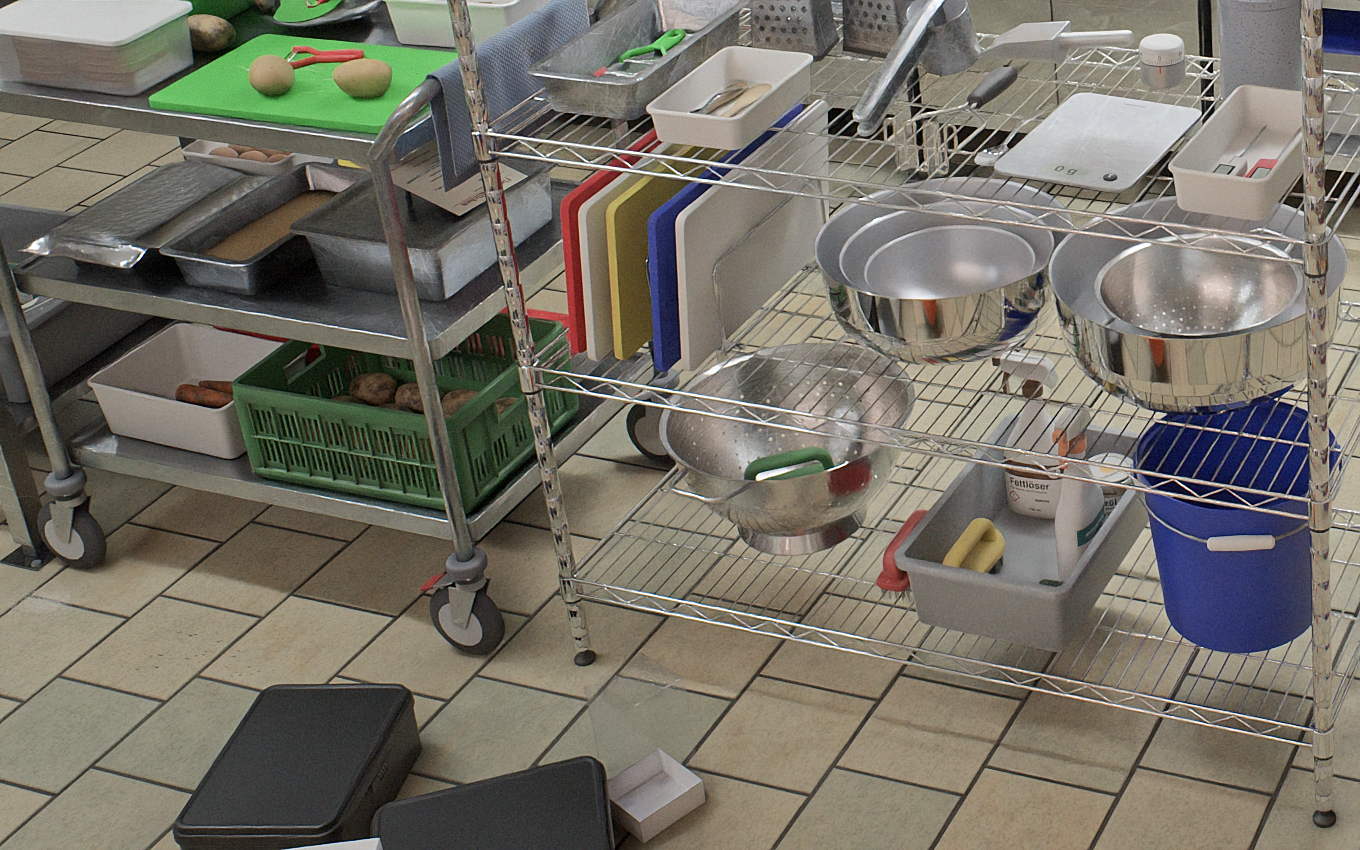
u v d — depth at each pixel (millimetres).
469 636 3236
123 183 4799
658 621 3326
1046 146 2733
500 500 3245
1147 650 3229
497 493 3253
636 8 3102
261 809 2824
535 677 3213
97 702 3190
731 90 2919
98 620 3369
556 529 3133
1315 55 2415
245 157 3546
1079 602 3004
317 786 2861
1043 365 3164
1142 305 2977
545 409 3061
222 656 3280
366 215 3217
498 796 2833
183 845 2797
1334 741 2834
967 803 2945
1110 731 3068
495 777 2863
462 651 3273
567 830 2772
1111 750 3032
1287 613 2955
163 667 3260
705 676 3204
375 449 3219
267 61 3046
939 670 3001
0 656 3295
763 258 3107
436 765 3044
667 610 3134
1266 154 2728
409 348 3066
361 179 3321
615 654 3256
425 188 3229
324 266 3211
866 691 3163
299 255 3277
